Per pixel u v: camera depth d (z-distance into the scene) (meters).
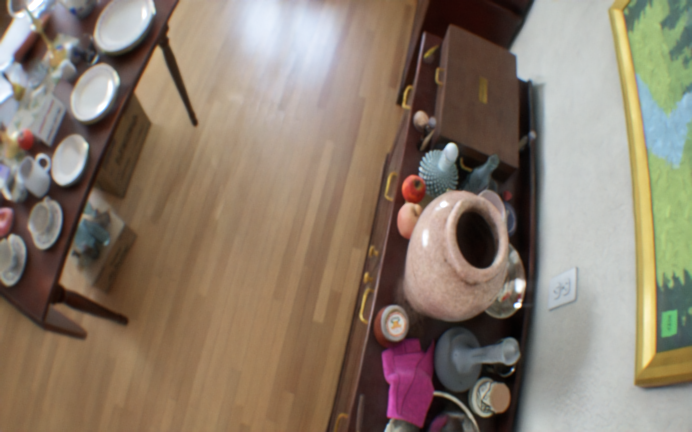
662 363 0.426
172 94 2.022
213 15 2.217
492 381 0.843
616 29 0.692
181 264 1.758
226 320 1.711
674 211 0.471
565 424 0.660
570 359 0.707
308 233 1.876
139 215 1.800
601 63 0.785
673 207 0.474
